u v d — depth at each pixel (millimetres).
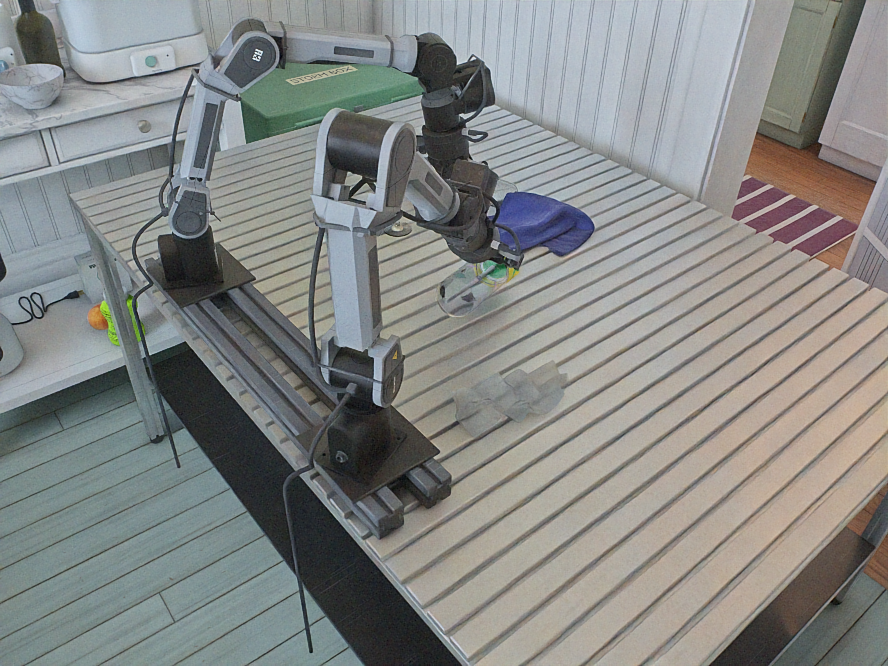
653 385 1191
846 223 3057
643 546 940
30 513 1845
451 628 853
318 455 981
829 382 1190
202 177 1171
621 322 1297
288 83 2177
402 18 2408
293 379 1161
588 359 1218
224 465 1685
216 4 2197
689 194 1750
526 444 1069
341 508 973
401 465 972
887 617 1686
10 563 1733
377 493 944
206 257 1252
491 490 1015
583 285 1382
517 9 1994
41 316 2123
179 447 2029
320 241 773
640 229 1542
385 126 739
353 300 819
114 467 1968
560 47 1924
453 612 862
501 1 2030
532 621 856
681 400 1149
